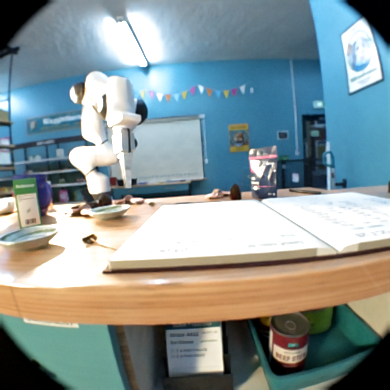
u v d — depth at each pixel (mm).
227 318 191
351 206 360
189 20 3023
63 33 2887
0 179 4436
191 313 190
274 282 187
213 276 195
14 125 4563
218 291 188
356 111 1752
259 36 3549
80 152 1039
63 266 231
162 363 404
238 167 4695
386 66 1305
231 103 4544
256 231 275
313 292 189
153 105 4543
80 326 234
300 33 3423
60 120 4555
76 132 4596
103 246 293
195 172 4753
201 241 253
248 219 337
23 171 4300
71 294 188
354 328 392
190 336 355
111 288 188
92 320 191
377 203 361
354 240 212
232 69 4464
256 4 2694
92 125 1049
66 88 4485
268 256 210
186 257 213
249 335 467
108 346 237
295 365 332
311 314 434
